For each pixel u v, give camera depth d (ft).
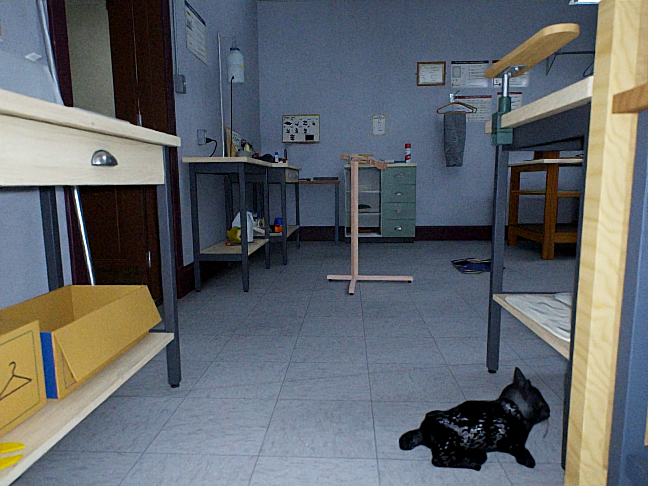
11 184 2.575
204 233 10.682
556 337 3.739
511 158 17.036
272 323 7.361
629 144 2.732
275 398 4.792
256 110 16.703
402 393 4.878
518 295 5.053
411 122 17.062
